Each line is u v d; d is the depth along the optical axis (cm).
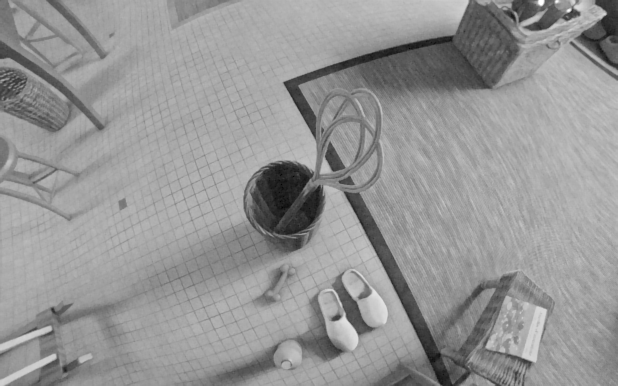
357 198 124.2
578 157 136.0
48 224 115.6
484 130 136.5
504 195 126.3
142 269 113.1
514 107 143.2
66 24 163.5
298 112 136.1
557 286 111.3
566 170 132.6
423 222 121.8
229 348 105.3
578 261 115.4
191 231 119.1
